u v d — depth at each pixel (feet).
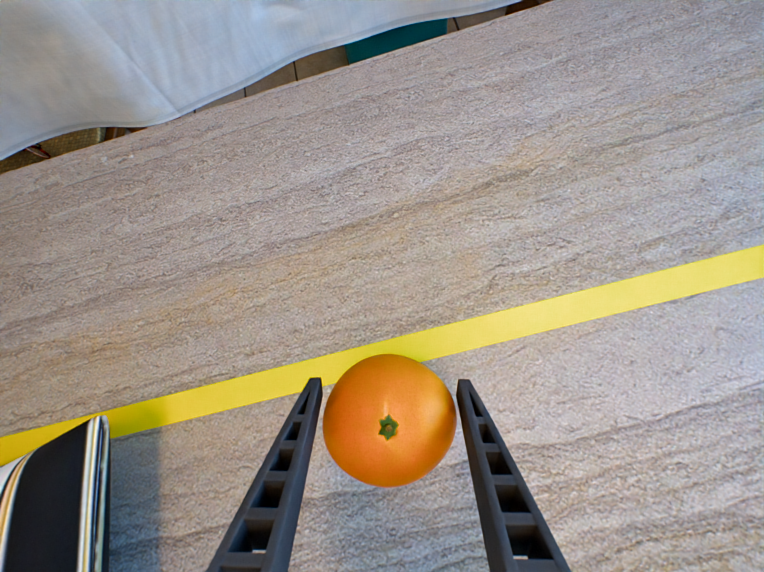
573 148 0.915
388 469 0.399
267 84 4.511
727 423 0.700
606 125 0.921
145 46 0.938
